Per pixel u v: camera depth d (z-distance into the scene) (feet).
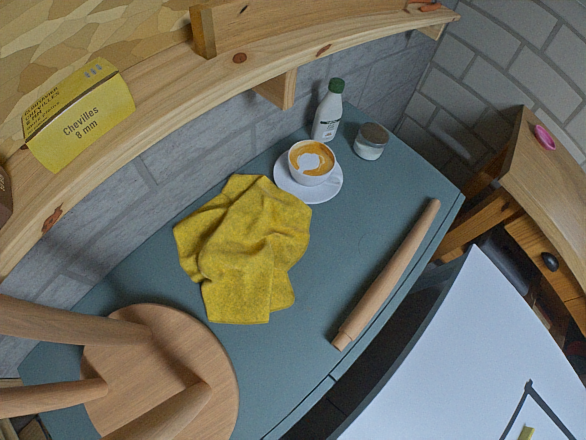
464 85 3.102
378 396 1.369
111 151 0.497
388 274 1.411
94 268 1.234
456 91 3.275
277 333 1.326
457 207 1.818
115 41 0.538
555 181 1.829
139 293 1.333
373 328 1.381
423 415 1.309
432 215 1.644
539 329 1.592
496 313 1.651
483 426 1.239
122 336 0.850
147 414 0.517
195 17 0.549
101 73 0.439
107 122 0.501
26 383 0.914
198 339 1.165
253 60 0.681
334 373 1.258
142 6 0.511
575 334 3.310
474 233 2.654
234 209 1.511
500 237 3.365
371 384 3.448
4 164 0.457
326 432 3.081
